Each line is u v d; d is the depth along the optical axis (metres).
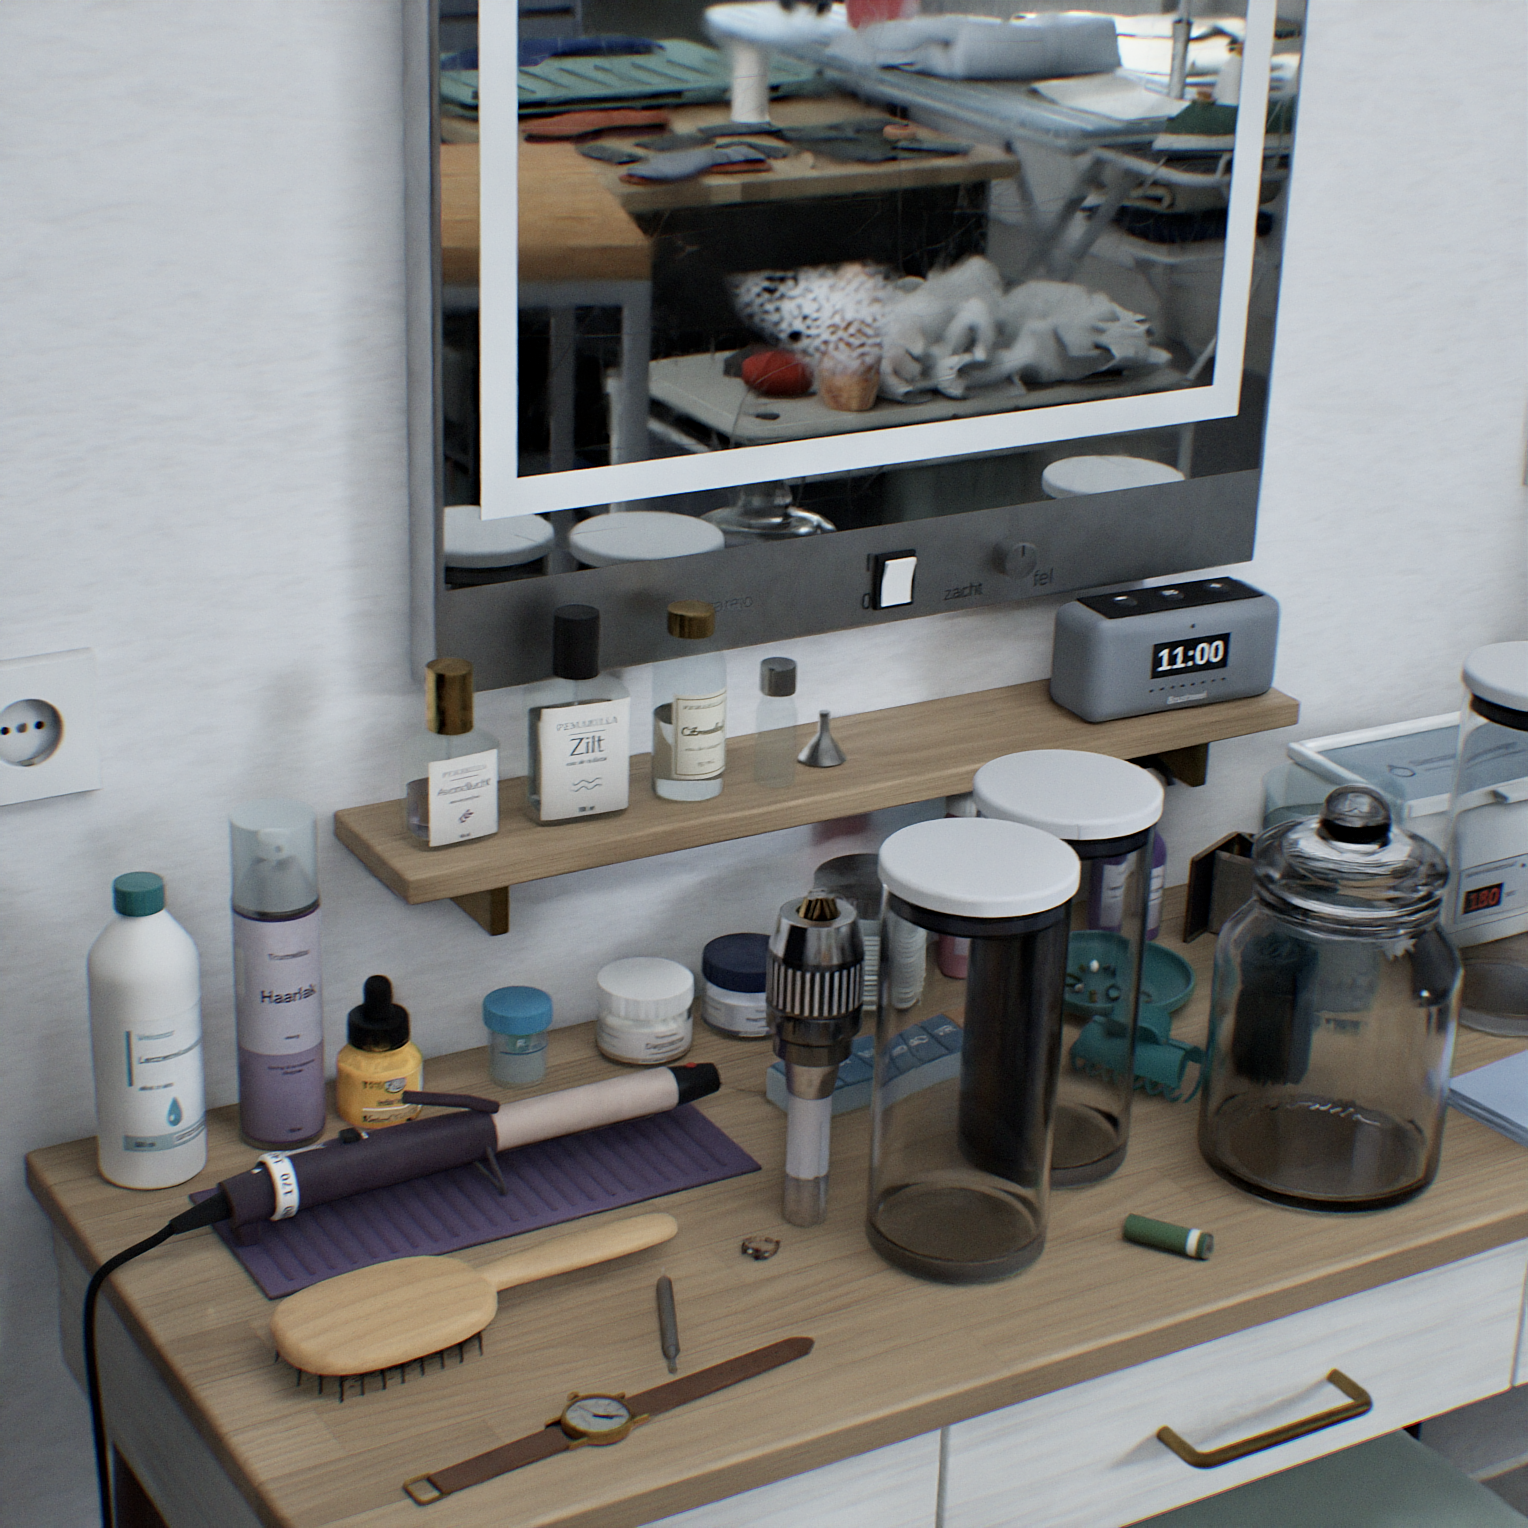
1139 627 1.917
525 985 1.883
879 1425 1.514
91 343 1.594
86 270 1.579
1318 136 1.971
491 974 1.867
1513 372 2.136
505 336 1.674
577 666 1.724
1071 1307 1.606
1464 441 2.135
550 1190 1.695
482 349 1.670
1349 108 1.976
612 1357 1.548
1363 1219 1.701
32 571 1.622
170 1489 1.617
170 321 1.613
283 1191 1.618
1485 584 2.196
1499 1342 1.771
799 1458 1.493
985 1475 1.584
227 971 1.770
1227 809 2.142
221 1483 1.532
